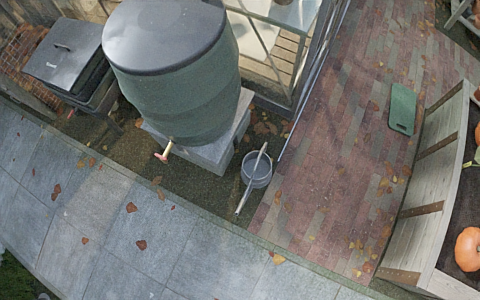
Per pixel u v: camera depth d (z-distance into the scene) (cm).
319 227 181.7
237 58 102.9
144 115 113.6
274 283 177.2
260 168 188.6
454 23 207.2
